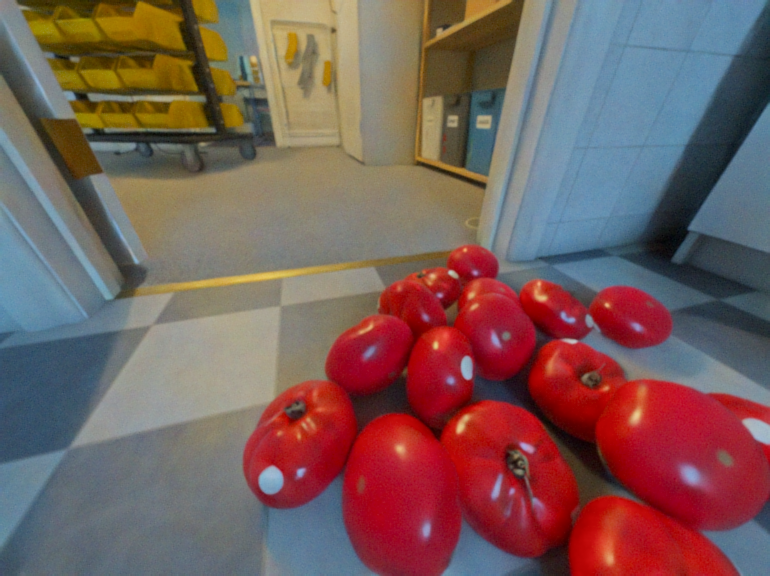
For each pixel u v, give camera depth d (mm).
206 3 1603
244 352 385
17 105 383
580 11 403
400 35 1548
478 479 193
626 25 429
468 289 408
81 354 380
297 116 2912
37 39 1355
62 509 230
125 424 294
